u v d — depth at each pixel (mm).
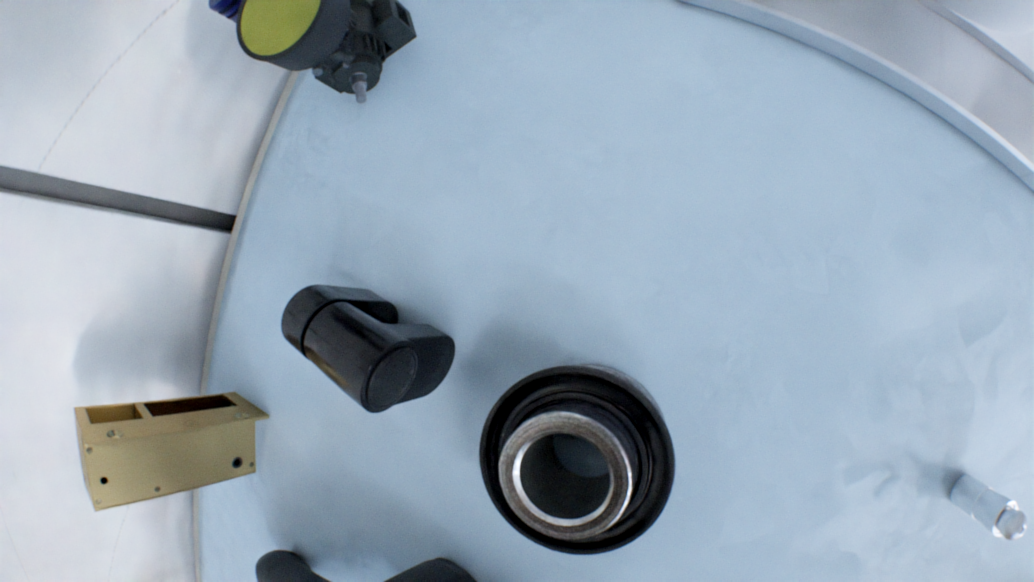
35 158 109
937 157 77
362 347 107
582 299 129
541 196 138
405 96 169
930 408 75
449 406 148
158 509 242
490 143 148
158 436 134
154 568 240
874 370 87
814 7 87
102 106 135
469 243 149
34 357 133
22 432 125
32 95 94
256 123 232
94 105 130
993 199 65
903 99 82
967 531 58
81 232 149
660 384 117
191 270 230
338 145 186
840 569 81
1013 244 60
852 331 91
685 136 117
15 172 104
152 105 163
